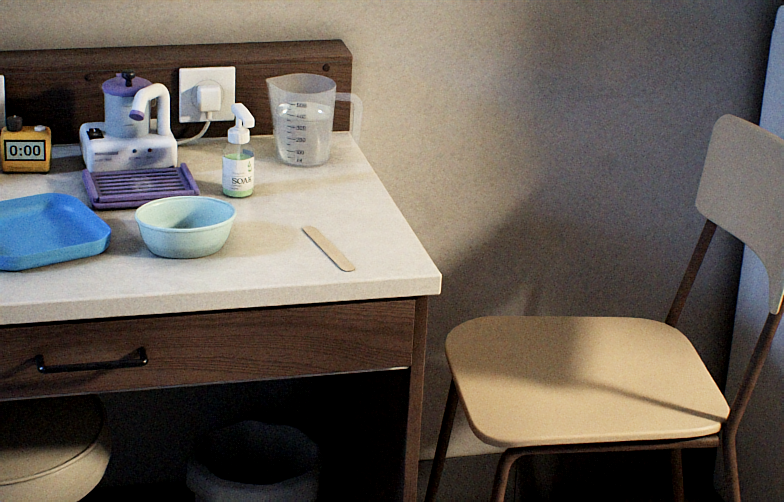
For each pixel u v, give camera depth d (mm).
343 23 2841
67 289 2283
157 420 3046
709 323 3242
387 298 2382
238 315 2327
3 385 2285
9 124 2591
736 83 3057
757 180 2775
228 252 2405
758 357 2626
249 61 2743
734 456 2683
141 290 2290
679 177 3104
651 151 3070
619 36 2968
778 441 3068
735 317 3203
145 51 2747
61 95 2692
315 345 2373
